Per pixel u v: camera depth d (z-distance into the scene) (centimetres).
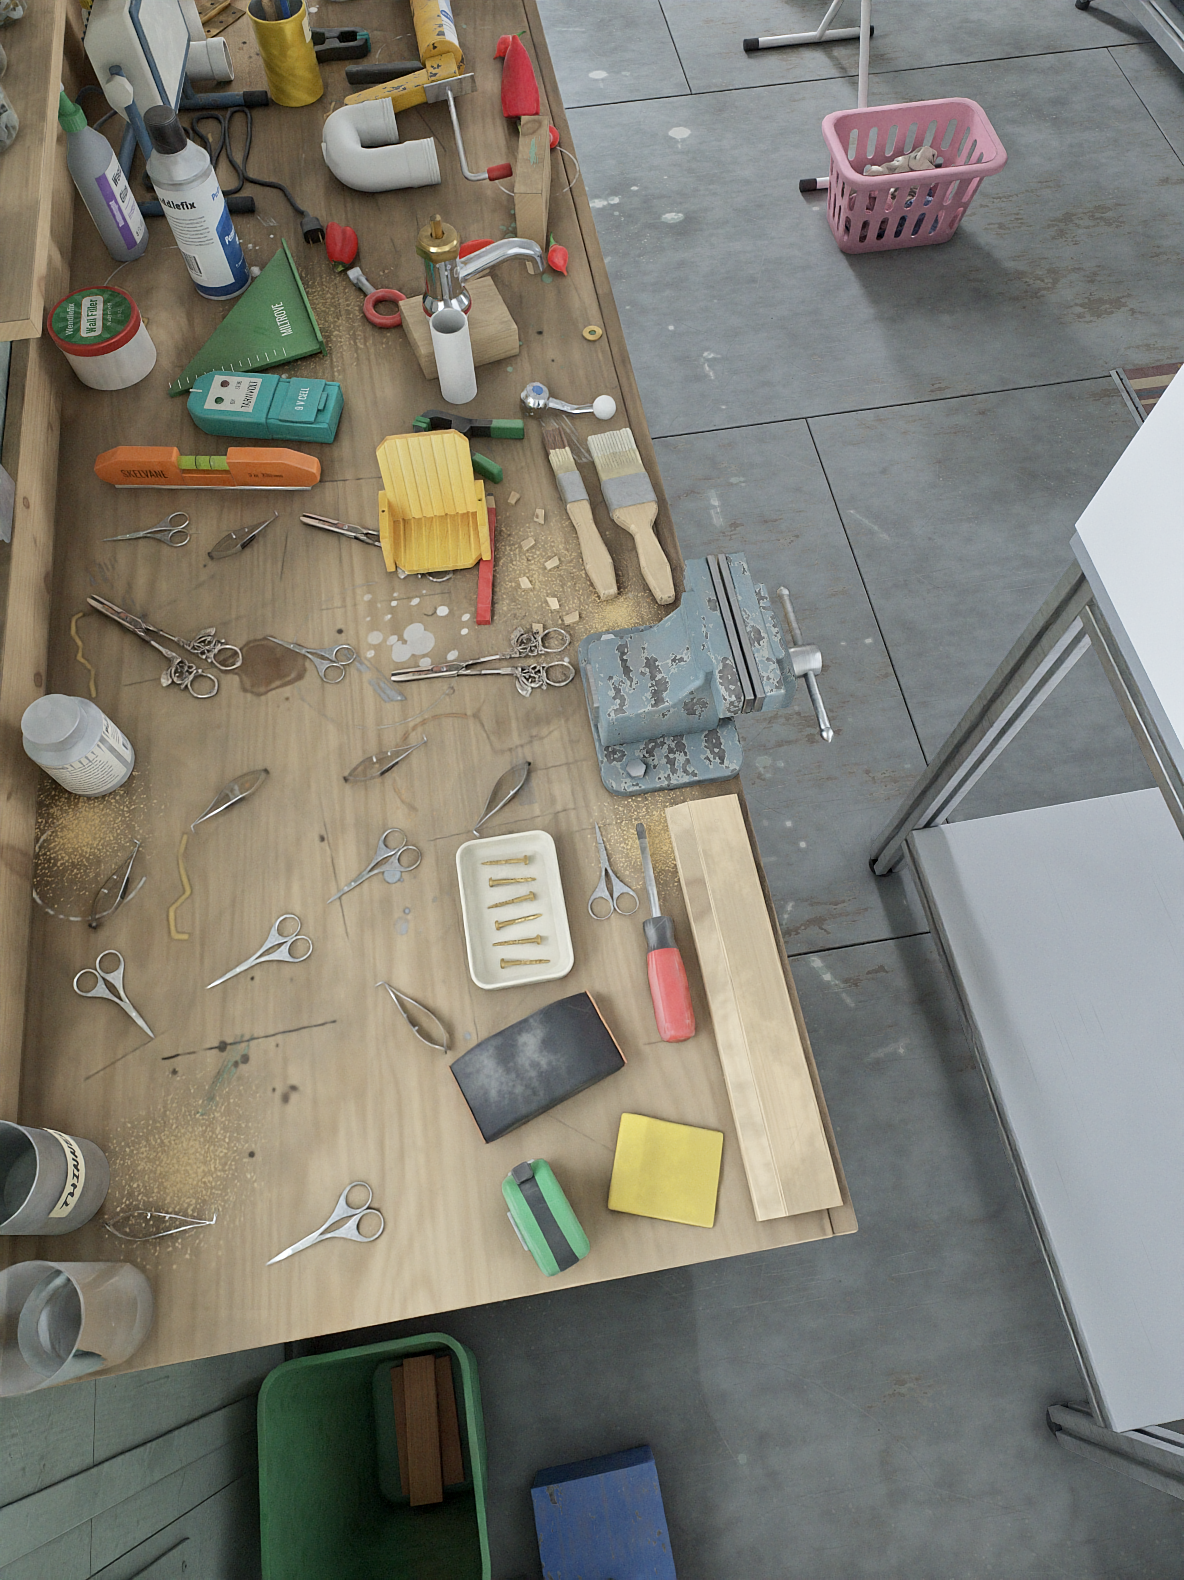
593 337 112.1
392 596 97.9
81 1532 81.0
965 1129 162.4
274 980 82.0
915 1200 158.0
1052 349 234.9
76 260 118.2
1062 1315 134.7
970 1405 146.3
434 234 99.5
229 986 81.9
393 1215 74.6
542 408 105.8
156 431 107.0
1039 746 191.3
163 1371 100.4
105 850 86.9
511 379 109.8
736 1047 78.3
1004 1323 150.7
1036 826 158.9
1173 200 256.5
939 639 201.5
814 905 178.3
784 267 247.1
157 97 110.7
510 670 93.6
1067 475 219.0
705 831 85.6
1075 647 111.1
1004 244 250.0
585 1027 77.6
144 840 87.3
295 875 85.9
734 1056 78.1
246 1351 124.1
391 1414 145.9
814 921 177.1
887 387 230.2
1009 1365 148.4
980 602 205.2
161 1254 73.6
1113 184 259.3
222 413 104.0
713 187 259.8
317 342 110.4
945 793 146.2
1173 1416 125.4
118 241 115.5
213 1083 78.6
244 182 123.9
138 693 93.5
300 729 91.8
